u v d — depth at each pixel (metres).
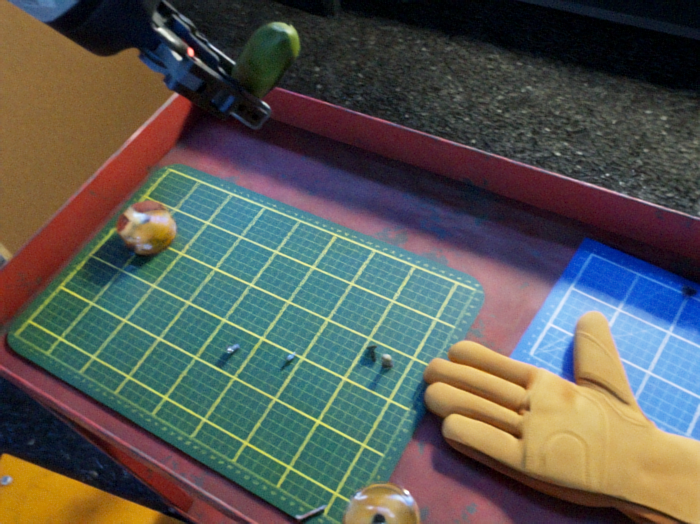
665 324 0.641
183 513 1.160
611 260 0.689
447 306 0.680
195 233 0.774
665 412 0.591
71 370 0.686
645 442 0.557
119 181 0.804
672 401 0.596
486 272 0.701
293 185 0.805
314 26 2.297
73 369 0.686
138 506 1.384
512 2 2.250
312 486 0.589
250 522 0.521
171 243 0.769
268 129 0.867
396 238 0.741
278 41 0.430
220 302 0.714
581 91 1.965
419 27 2.228
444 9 2.270
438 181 0.782
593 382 0.595
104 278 0.751
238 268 0.738
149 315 0.715
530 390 0.599
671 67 1.981
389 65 2.132
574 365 0.615
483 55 2.108
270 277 0.726
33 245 0.726
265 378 0.656
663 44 2.043
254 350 0.675
